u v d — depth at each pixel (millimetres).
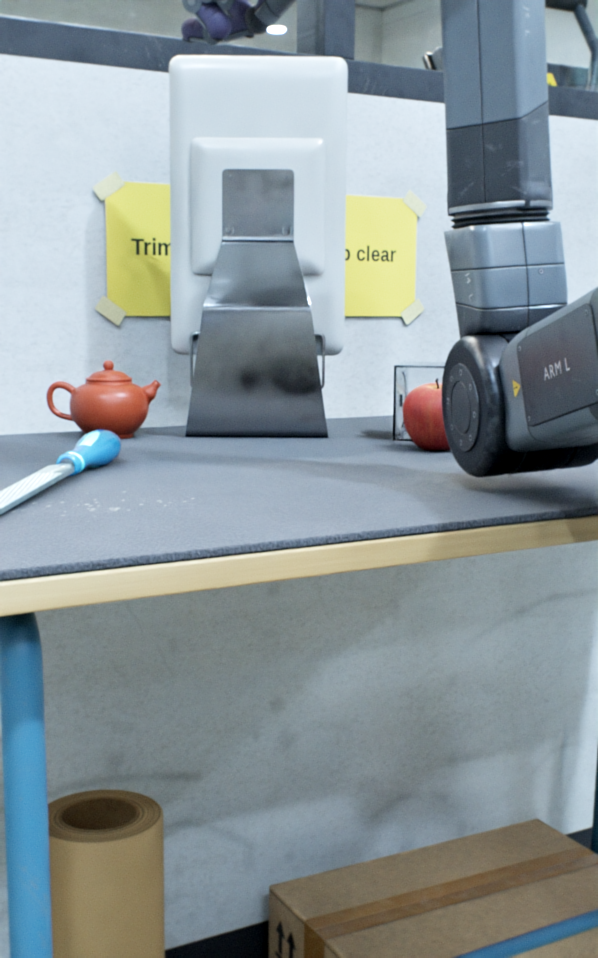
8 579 614
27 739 666
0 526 730
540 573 1698
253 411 1205
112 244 1311
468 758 1673
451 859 1524
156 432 1255
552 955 1364
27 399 1289
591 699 1781
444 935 1341
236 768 1482
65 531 716
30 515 768
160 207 1334
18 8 6228
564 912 1394
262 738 1496
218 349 1196
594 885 1458
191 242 1227
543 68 873
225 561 674
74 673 1357
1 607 612
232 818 1488
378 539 729
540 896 1430
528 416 780
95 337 1319
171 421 1378
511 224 856
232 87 1206
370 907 1398
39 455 1063
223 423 1206
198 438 1204
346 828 1580
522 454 846
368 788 1590
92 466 967
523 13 844
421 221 1518
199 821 1465
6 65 1233
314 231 1218
